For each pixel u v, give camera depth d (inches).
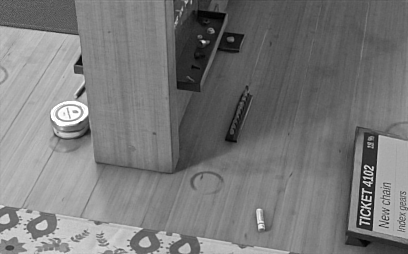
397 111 60.93
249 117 60.56
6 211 53.41
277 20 70.45
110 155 56.18
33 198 54.38
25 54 66.97
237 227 52.23
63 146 58.31
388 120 60.15
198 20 60.66
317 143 58.29
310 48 67.22
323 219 52.68
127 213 53.26
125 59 50.94
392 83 63.53
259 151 57.70
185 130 59.51
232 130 58.31
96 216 53.08
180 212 53.28
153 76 51.26
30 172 56.29
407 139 57.25
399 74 64.41
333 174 55.85
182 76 55.43
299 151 57.66
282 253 50.46
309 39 68.22
